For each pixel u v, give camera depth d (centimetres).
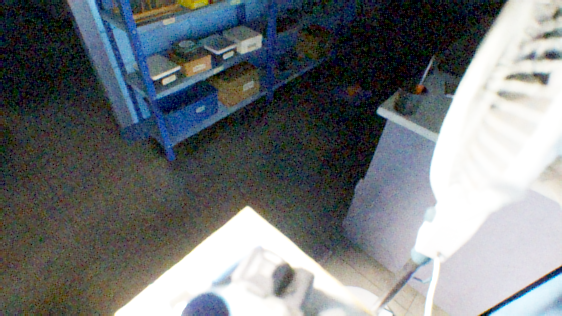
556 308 82.0
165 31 175.4
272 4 186.0
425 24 376.2
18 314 123.4
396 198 117.2
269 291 43.8
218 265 54.5
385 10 327.8
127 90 173.3
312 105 239.4
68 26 322.9
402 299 135.0
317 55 261.1
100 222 155.5
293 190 176.7
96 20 145.7
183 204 165.9
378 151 111.3
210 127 214.1
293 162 193.1
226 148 199.4
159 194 170.0
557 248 84.9
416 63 299.6
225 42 183.8
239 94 208.8
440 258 66.2
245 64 212.8
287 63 244.1
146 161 187.6
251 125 217.8
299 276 46.6
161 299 49.9
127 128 189.9
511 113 38.9
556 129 26.1
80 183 173.1
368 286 138.4
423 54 314.9
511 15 38.3
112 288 132.5
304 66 255.7
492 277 105.3
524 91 39.9
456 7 376.9
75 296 129.4
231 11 203.8
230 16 205.3
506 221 91.1
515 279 99.4
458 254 110.4
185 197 169.4
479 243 101.8
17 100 225.9
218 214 162.4
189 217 160.2
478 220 55.4
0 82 241.7
